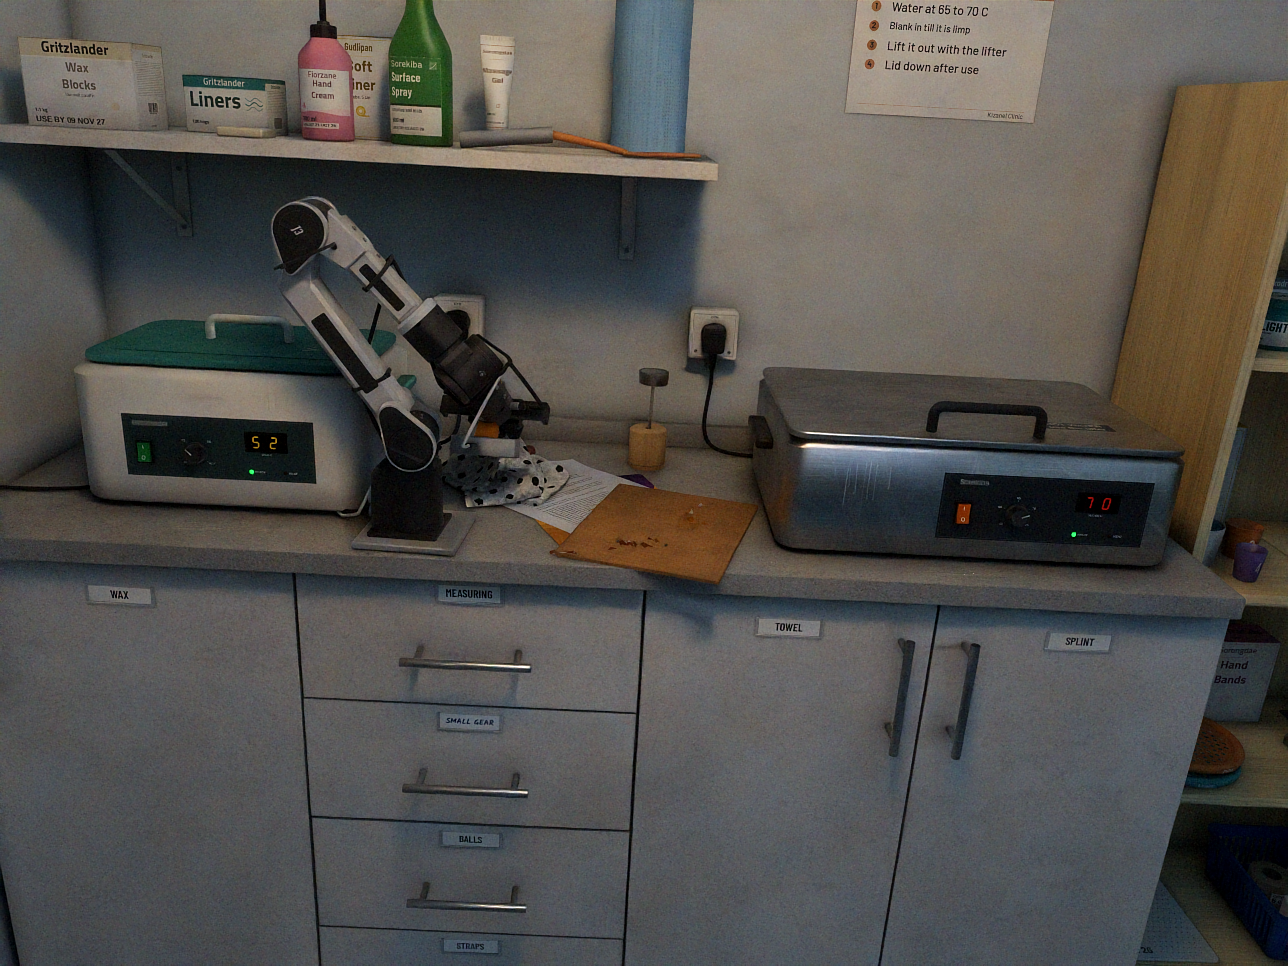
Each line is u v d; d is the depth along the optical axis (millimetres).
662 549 1331
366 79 1469
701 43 1571
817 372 1601
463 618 1329
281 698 1370
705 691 1364
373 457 1387
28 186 1478
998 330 1717
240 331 1487
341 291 1701
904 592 1291
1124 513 1323
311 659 1350
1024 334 1719
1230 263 1409
